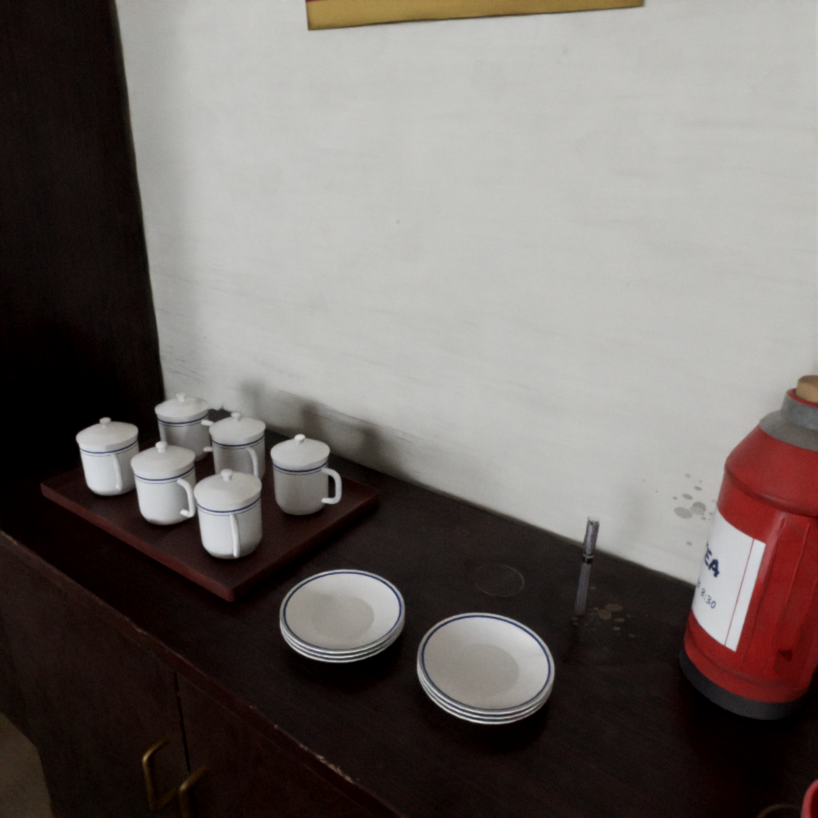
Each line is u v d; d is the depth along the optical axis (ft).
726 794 1.917
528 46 2.571
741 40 2.168
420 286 3.210
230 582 2.725
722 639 2.138
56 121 3.745
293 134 3.386
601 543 3.051
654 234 2.508
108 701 3.001
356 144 3.179
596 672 2.340
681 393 2.629
